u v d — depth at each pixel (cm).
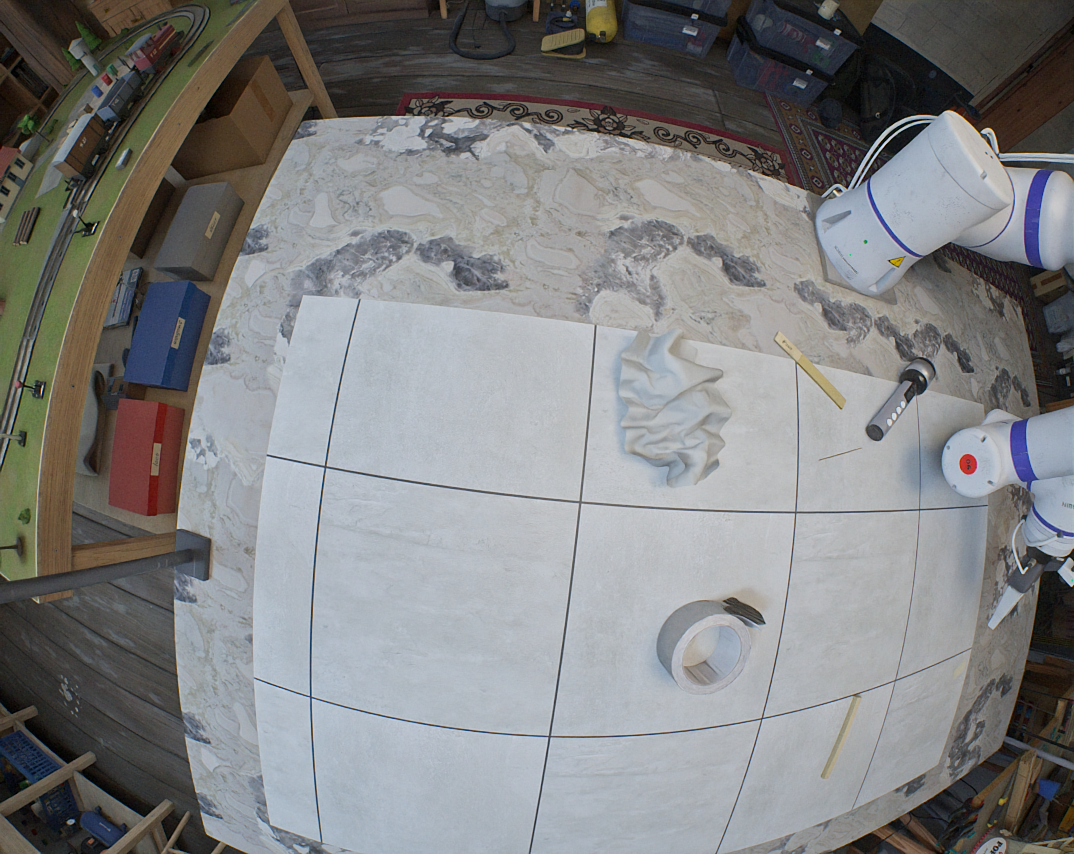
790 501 44.5
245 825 28.8
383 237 48.3
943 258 57.7
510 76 153.7
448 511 41.9
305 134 51.8
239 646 36.2
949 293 55.7
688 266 50.3
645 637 40.2
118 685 85.4
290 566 39.1
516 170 51.8
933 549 44.2
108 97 43.1
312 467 41.7
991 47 97.5
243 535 39.3
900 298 53.4
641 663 39.5
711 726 37.8
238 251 95.6
